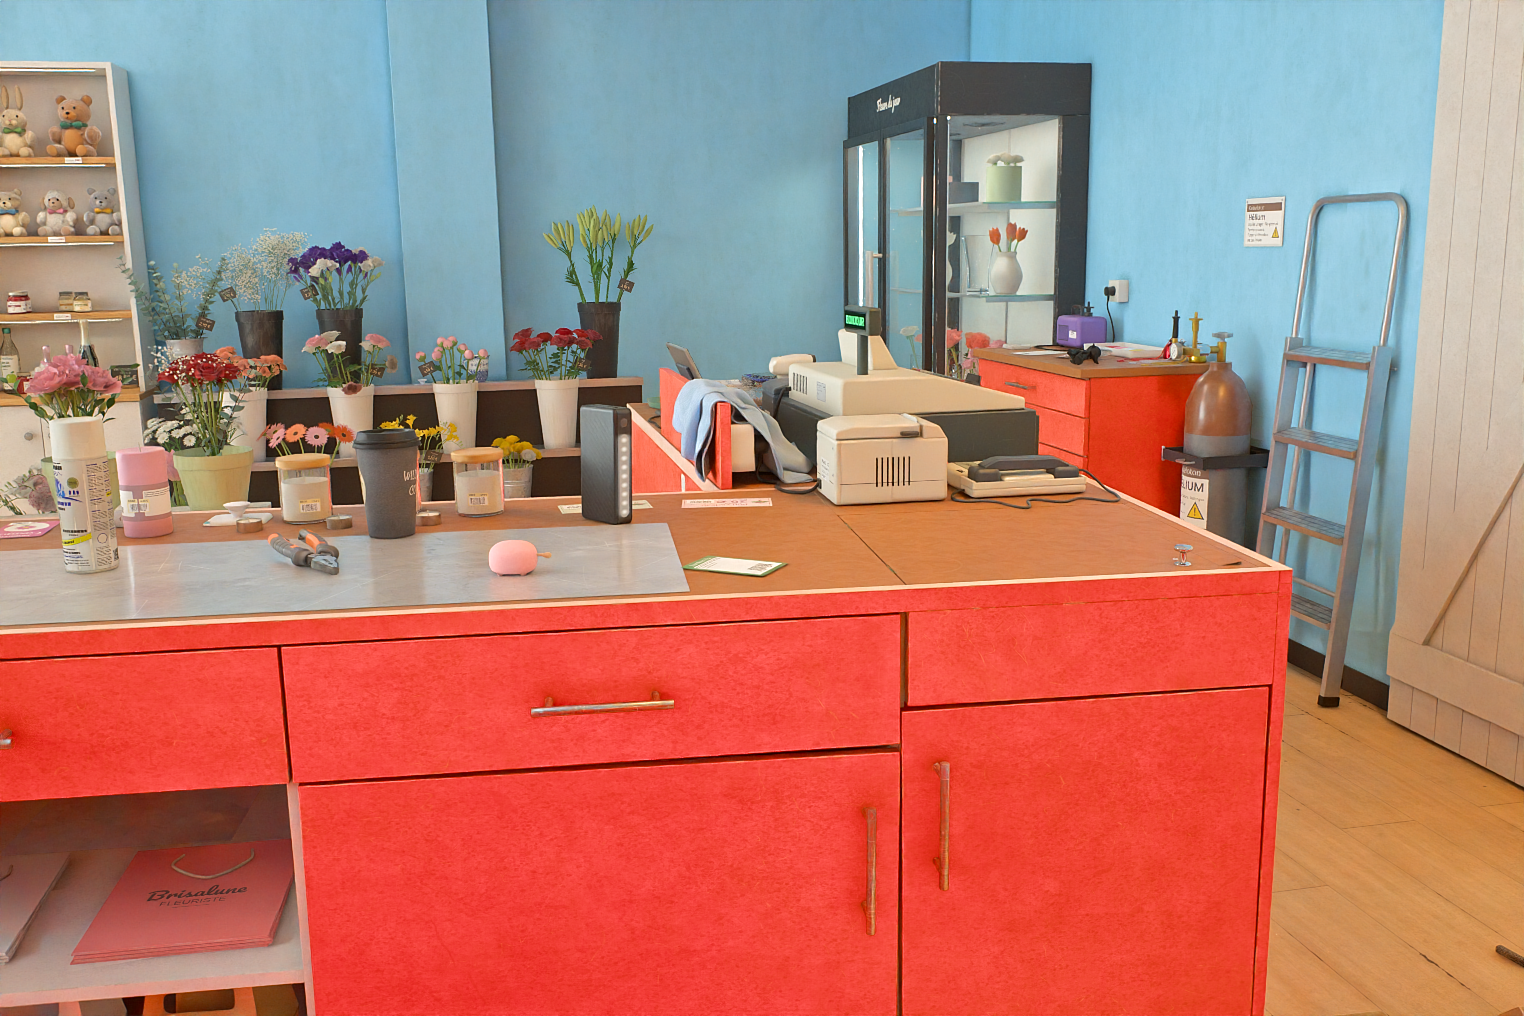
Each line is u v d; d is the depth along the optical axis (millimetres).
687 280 6445
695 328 6497
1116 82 5098
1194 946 1794
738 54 6295
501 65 6087
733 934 1703
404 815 1616
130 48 5762
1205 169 4525
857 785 1685
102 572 1793
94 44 5730
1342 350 3830
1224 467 4215
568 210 6268
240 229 5989
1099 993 1789
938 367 5381
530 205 6228
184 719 1559
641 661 1617
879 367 2561
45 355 5778
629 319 6423
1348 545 3710
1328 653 3772
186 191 5913
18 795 1551
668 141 6304
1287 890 2742
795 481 2372
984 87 5204
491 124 5983
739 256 6475
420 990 1662
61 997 1635
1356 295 3794
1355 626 3882
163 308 5816
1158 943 1786
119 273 5911
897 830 1704
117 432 5682
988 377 5204
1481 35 3197
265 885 1861
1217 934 1795
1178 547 1728
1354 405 3830
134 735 1555
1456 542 3352
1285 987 2389
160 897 1831
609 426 2020
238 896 1831
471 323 6128
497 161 6161
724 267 6470
